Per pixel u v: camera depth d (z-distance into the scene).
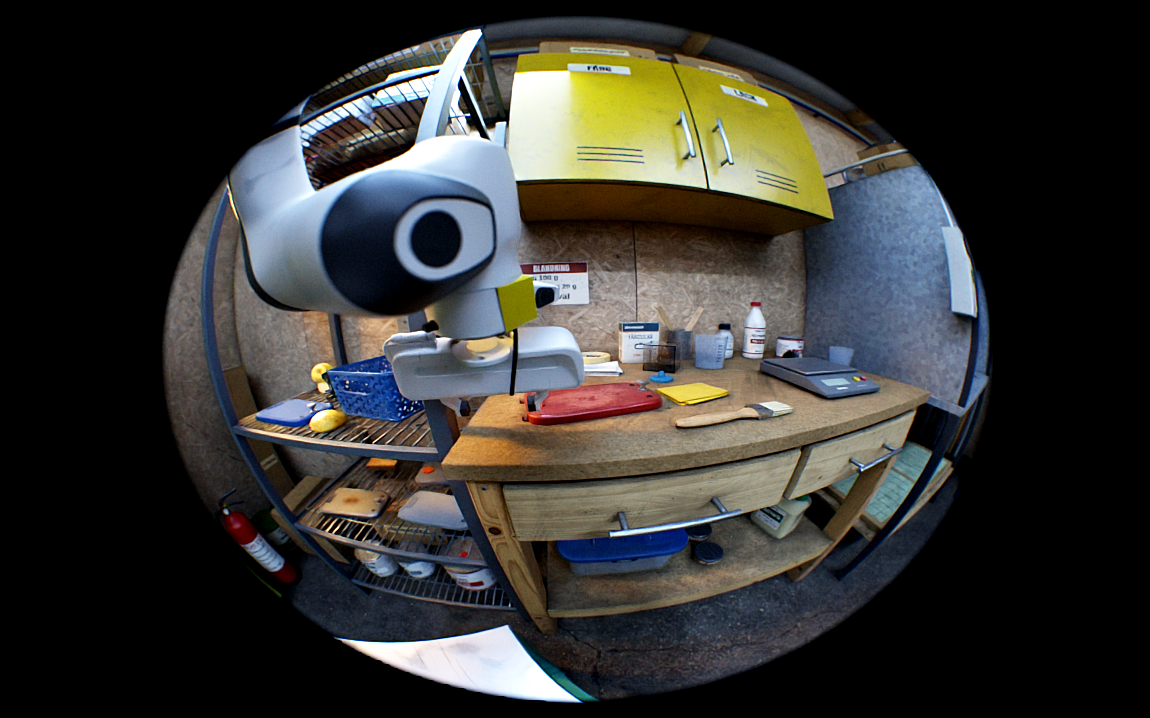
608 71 0.370
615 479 0.299
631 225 0.761
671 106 0.413
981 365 0.361
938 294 0.314
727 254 0.798
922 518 0.446
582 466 0.271
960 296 0.210
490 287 0.192
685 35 0.335
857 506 0.431
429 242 0.106
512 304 0.214
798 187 0.480
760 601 0.494
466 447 0.300
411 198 0.086
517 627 0.500
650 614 0.546
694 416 0.342
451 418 0.346
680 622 0.489
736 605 0.509
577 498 0.290
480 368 0.266
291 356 0.779
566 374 0.288
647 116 0.423
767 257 0.807
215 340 0.287
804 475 0.319
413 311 0.128
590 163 0.456
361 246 0.082
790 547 0.503
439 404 0.327
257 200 0.074
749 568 0.472
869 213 0.464
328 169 0.424
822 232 0.689
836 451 0.314
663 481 0.292
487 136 0.459
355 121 0.274
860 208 0.490
